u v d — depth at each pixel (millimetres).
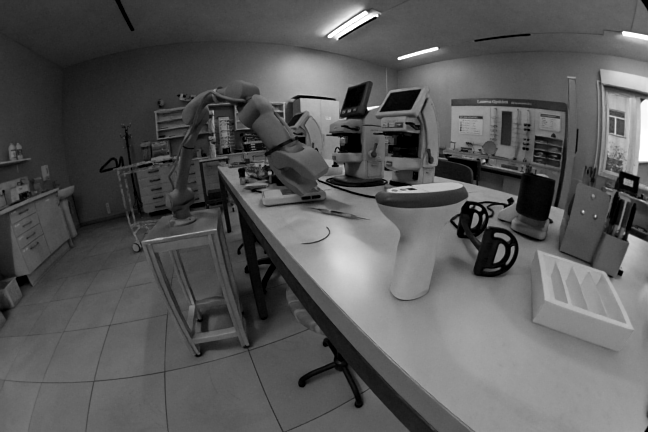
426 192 188
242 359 877
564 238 264
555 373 91
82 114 2135
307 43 3624
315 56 4005
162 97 2892
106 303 1070
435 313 206
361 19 2630
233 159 3391
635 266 139
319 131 1259
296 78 3995
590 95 1412
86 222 2673
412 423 143
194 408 592
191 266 1661
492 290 224
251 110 466
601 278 141
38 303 790
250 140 3602
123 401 503
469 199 650
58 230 1533
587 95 1466
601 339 82
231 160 3380
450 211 200
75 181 2387
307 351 942
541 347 123
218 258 764
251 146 3628
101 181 2704
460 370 135
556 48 1573
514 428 69
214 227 739
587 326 100
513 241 221
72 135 2130
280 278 1540
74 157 2268
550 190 267
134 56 2323
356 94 794
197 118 574
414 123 537
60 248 1570
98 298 1095
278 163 488
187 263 1704
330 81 4368
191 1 1654
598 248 188
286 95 4024
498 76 2912
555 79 1910
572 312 117
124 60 2247
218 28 2554
